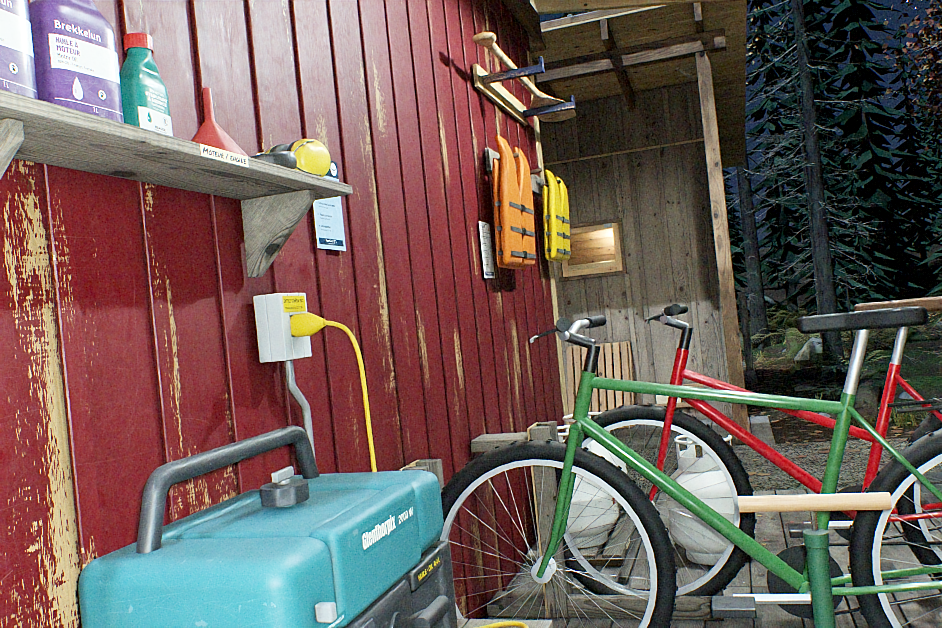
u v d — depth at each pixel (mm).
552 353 4084
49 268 1119
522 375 3457
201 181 1340
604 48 5715
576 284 6738
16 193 1079
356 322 2008
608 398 6473
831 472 1869
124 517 1206
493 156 3269
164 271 1333
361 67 2190
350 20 2152
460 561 2538
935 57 10871
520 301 3576
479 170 3137
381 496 1132
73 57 1027
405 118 2465
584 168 6694
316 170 1519
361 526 1026
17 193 1081
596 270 6679
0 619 994
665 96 6471
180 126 1425
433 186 2643
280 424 1634
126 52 1186
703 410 2531
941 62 11065
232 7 1618
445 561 1289
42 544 1063
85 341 1167
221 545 950
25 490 1047
